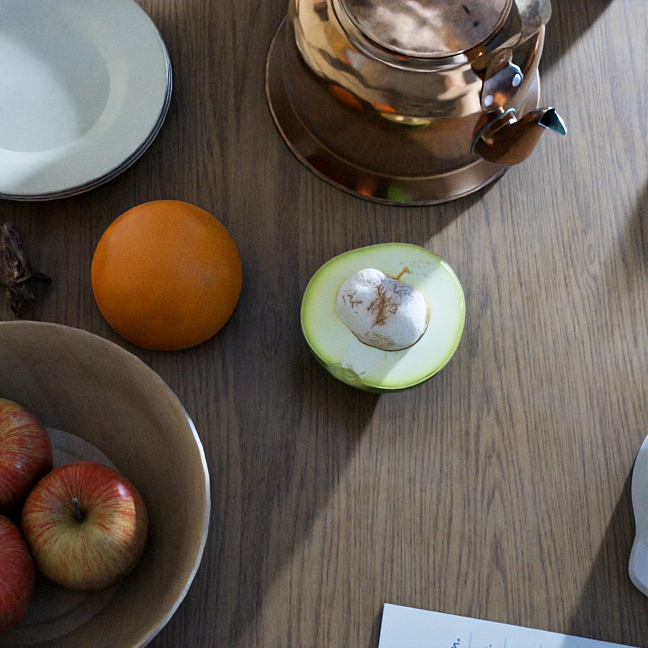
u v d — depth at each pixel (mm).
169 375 1000
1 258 992
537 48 1001
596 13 1135
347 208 1057
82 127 1045
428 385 1011
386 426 997
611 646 951
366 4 967
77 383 955
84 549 872
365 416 999
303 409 998
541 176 1078
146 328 973
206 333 991
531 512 983
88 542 873
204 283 966
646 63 1121
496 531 976
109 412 955
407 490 982
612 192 1078
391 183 1049
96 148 1029
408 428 998
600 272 1053
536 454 998
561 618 958
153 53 1061
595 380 1021
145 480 948
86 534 876
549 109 952
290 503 973
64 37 1073
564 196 1074
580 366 1025
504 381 1016
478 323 1031
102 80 1062
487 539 973
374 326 952
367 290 955
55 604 928
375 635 944
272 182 1060
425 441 996
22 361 948
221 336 1013
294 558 959
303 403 999
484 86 976
